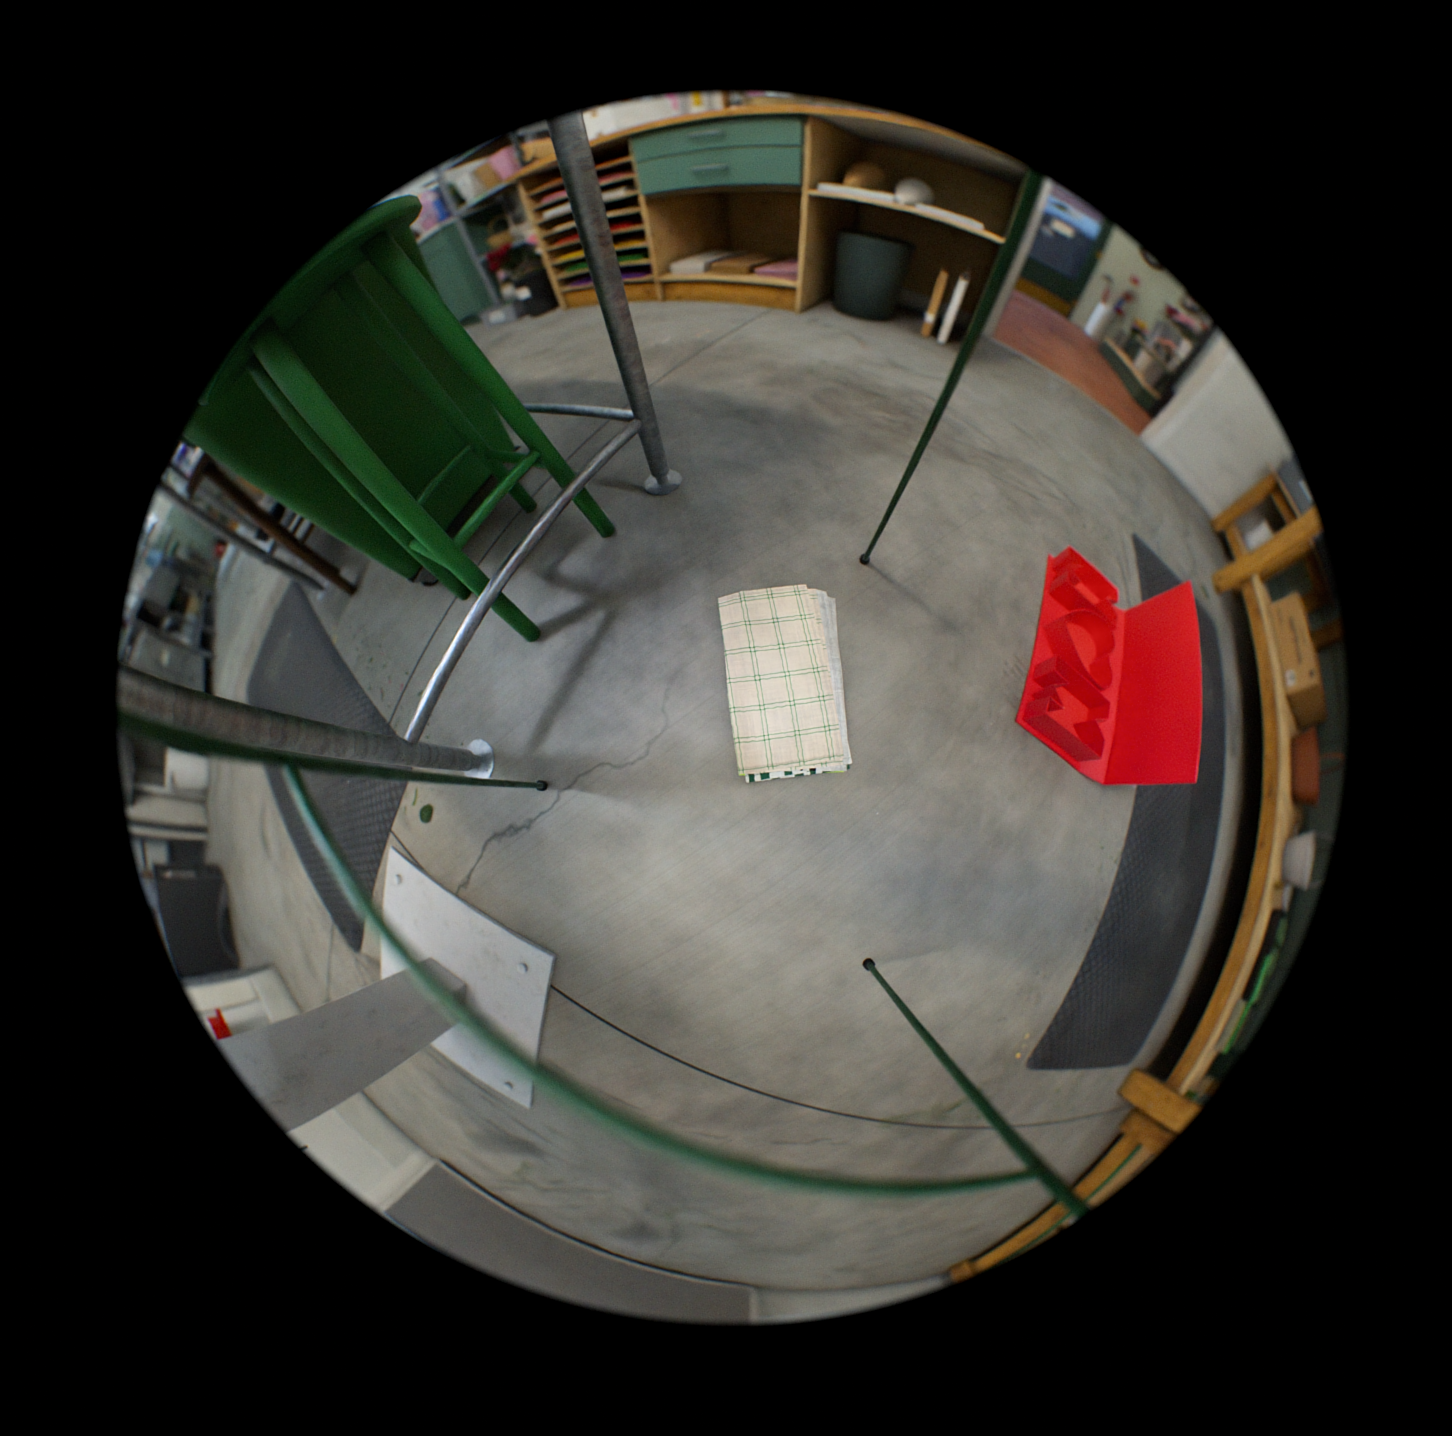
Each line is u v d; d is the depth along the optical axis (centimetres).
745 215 66.0
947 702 49.4
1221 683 44.5
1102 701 42.8
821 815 46.9
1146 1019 27.7
